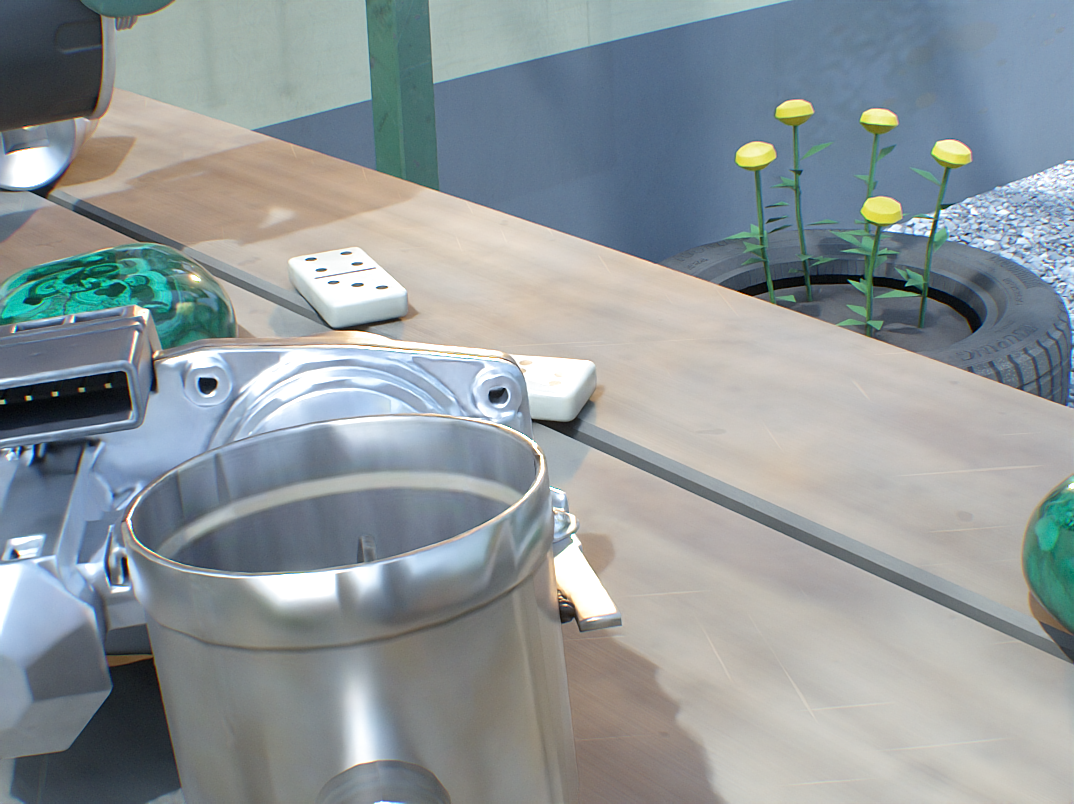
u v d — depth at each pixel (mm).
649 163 2549
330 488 292
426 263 596
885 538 413
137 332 348
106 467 359
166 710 262
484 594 245
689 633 380
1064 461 445
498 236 618
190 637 246
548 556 262
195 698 250
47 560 303
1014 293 2212
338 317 540
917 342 2163
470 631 245
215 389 356
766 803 324
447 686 245
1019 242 2879
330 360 357
